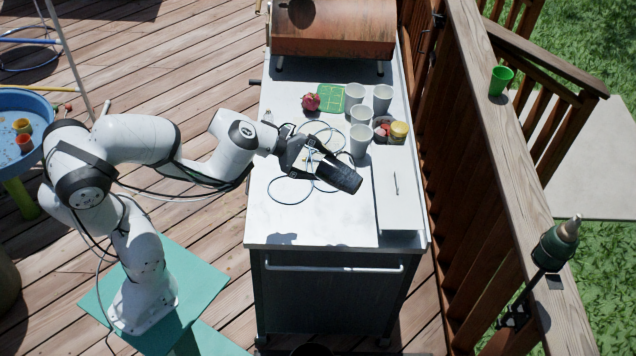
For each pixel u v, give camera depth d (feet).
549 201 12.362
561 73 9.128
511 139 6.183
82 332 7.711
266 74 7.373
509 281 5.903
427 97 9.700
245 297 8.232
